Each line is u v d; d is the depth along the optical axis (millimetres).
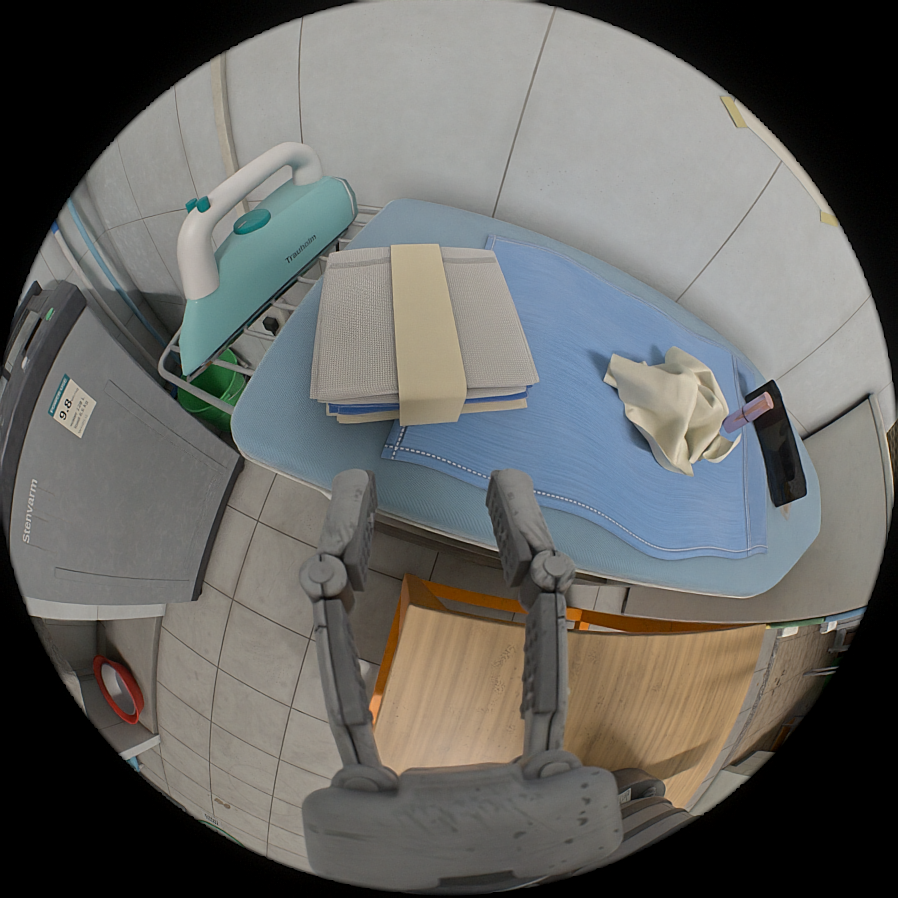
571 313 303
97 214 305
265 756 629
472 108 224
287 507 995
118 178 225
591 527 231
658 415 242
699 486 255
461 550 889
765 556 241
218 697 694
